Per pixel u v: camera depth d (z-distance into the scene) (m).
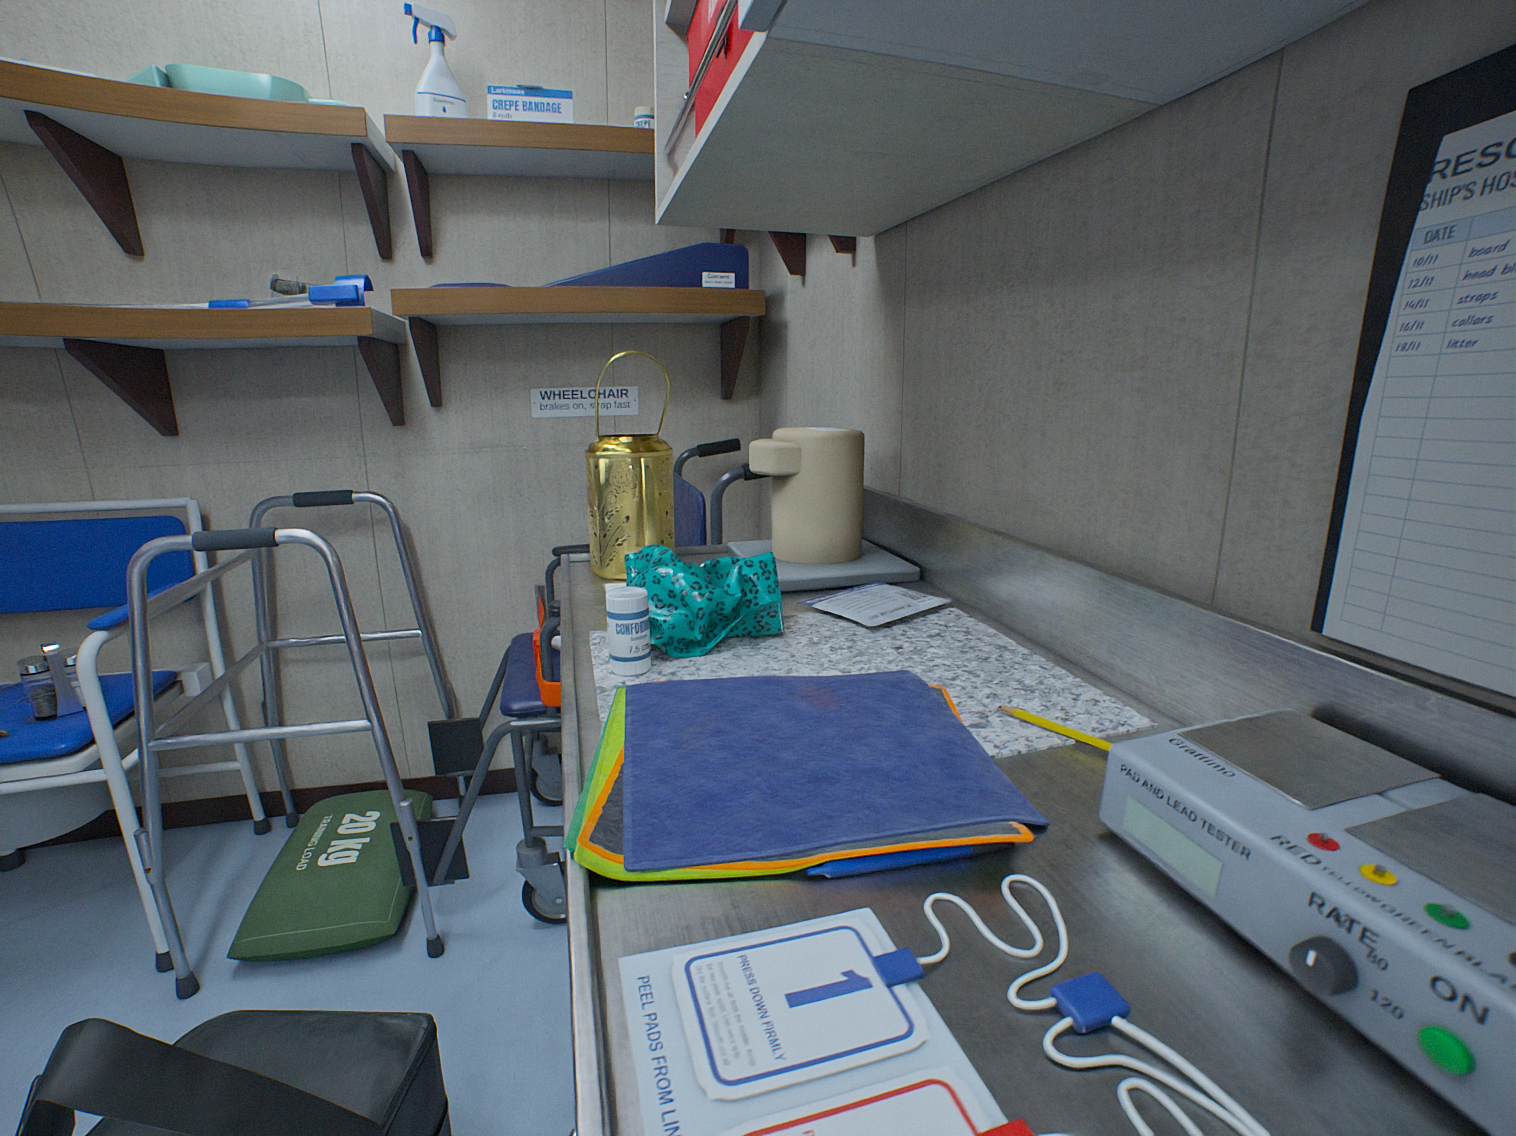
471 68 1.490
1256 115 0.480
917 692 0.613
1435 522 0.381
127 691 1.350
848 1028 0.288
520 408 1.706
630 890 0.381
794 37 0.456
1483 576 0.361
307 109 1.232
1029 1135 0.237
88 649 1.123
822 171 0.768
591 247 1.660
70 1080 0.529
